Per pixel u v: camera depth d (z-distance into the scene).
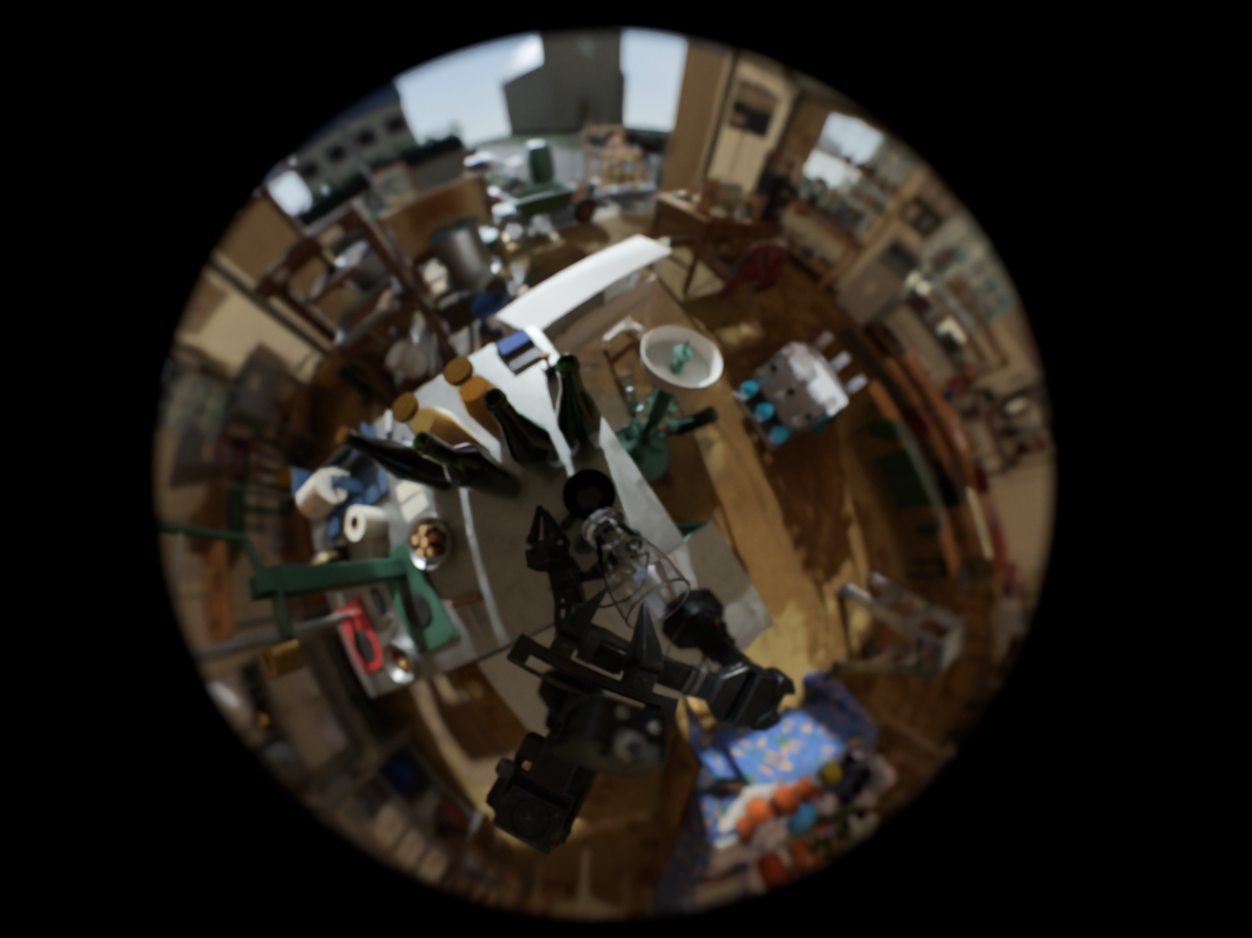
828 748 0.377
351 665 0.982
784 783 0.330
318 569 0.240
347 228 0.474
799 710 0.646
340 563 0.293
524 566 0.489
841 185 1.034
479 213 1.104
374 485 0.514
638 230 2.186
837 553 1.258
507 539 0.503
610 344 1.625
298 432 1.199
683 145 1.245
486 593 0.471
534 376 0.606
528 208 1.647
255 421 0.796
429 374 1.573
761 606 0.636
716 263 1.854
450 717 0.968
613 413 1.481
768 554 1.271
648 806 0.787
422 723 0.924
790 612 1.172
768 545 1.285
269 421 0.908
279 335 0.952
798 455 1.436
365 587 0.453
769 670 0.243
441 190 0.802
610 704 0.080
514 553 0.496
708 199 0.974
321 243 0.437
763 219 1.180
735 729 0.627
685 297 1.801
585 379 1.543
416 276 1.293
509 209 2.424
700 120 0.943
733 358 1.626
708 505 1.346
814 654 1.080
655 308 1.743
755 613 0.631
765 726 0.193
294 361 1.241
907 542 1.253
